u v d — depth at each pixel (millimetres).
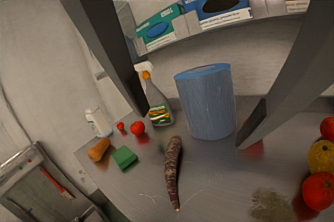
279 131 284
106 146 485
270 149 251
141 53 488
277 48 277
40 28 601
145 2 419
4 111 493
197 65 474
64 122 883
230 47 365
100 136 611
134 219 211
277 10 176
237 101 442
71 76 897
